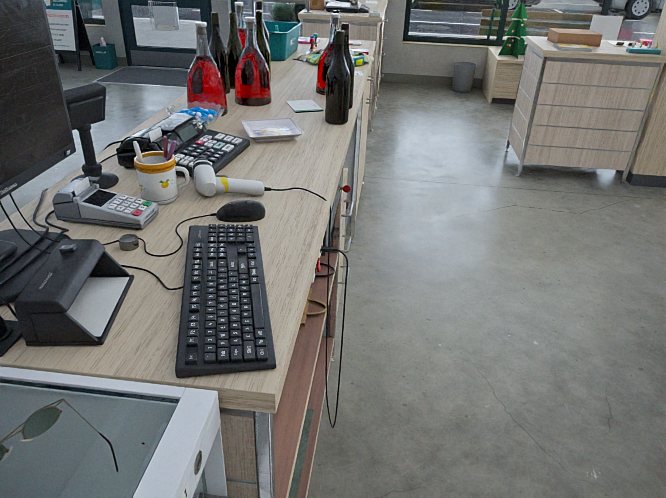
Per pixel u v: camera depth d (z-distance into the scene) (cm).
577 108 372.6
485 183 388.1
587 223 337.7
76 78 615.8
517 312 254.2
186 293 92.4
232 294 92.6
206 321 85.3
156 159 128.5
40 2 95.1
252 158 154.2
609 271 288.9
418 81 643.4
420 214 341.1
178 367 76.7
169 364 80.1
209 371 77.6
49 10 626.6
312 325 157.8
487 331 241.1
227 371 78.2
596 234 325.3
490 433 191.2
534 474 177.1
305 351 147.9
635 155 387.6
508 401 204.8
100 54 650.3
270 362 79.5
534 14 623.9
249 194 131.3
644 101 365.1
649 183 391.5
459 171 406.6
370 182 382.9
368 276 276.9
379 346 229.9
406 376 214.7
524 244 311.6
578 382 214.9
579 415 199.9
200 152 146.0
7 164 90.9
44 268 85.8
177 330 87.0
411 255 296.7
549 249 307.5
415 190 373.3
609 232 328.1
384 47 629.2
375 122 507.0
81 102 123.0
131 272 101.2
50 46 98.9
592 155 387.5
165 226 117.3
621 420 198.4
